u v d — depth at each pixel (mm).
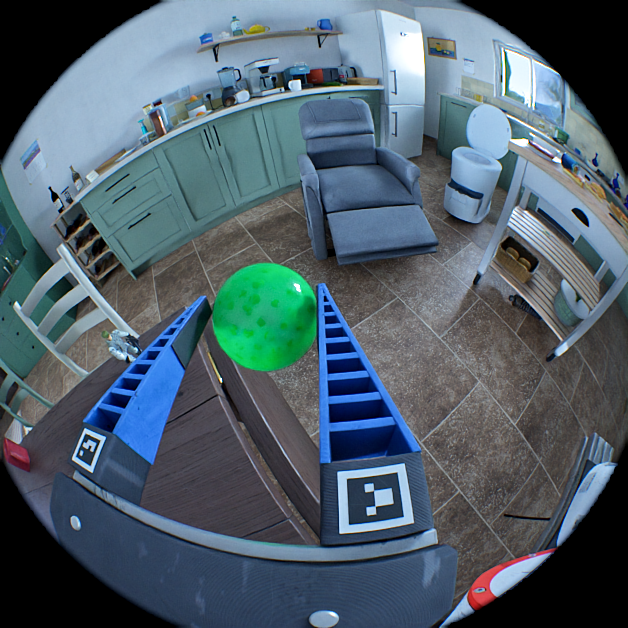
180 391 299
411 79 1418
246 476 230
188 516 197
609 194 530
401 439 57
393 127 1819
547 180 492
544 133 1018
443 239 1461
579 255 1239
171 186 1356
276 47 1207
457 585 331
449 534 552
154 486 218
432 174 2034
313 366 1092
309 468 332
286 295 133
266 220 1787
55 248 1293
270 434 288
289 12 861
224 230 1799
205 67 1105
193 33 733
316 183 1075
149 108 1086
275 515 201
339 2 810
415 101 1652
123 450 59
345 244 976
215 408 282
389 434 63
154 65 823
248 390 328
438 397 924
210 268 1564
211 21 690
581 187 354
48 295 1179
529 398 801
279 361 138
